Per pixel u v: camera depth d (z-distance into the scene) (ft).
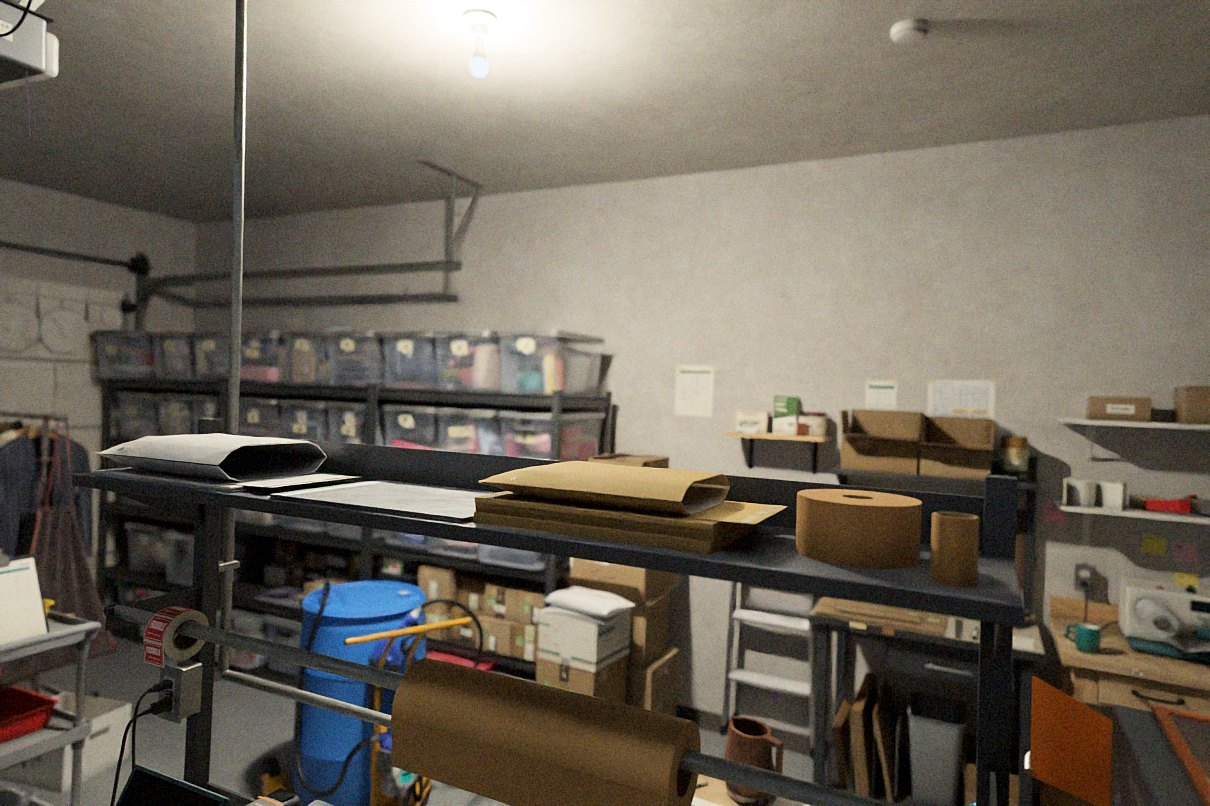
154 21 8.741
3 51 6.319
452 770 3.566
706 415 13.650
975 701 11.699
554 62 9.315
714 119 11.040
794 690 12.415
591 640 11.077
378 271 15.107
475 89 10.246
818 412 12.311
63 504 12.910
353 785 9.992
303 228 18.276
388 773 9.601
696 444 13.736
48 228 17.016
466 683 3.654
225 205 17.771
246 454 5.243
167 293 19.426
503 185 15.015
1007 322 11.518
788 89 9.900
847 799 2.915
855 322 12.500
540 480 3.402
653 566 2.994
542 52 9.055
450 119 11.428
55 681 15.017
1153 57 8.828
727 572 2.857
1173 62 8.949
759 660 13.200
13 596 8.651
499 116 11.220
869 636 10.506
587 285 14.769
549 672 11.454
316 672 10.033
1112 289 10.940
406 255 16.836
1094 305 11.033
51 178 16.040
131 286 18.629
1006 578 2.784
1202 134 10.515
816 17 8.037
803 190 12.895
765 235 13.184
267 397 16.543
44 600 9.369
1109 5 7.716
